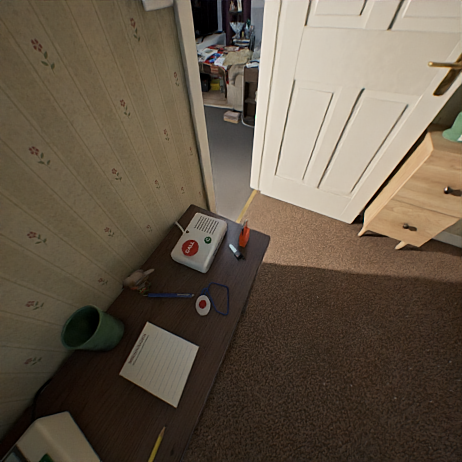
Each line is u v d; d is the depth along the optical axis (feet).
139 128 1.288
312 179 4.734
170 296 1.517
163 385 1.190
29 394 1.198
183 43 1.339
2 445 1.074
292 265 4.487
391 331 3.618
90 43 0.898
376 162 3.803
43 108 0.824
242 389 3.186
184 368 1.238
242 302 1.496
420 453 2.710
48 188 0.935
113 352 1.324
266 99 4.037
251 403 3.080
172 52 1.328
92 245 1.256
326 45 2.973
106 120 1.077
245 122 8.751
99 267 1.364
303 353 3.457
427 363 3.313
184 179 1.968
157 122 1.409
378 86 3.016
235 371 3.333
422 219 3.689
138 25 1.066
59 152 0.927
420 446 2.749
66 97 0.883
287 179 5.100
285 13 3.037
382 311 3.831
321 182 4.714
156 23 1.156
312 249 4.724
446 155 2.832
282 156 4.726
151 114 1.338
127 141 1.239
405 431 2.842
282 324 3.749
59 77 0.838
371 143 3.611
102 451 1.049
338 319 3.770
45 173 0.905
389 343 3.505
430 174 3.121
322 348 3.493
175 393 1.165
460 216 3.341
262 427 2.914
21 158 0.813
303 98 3.627
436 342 3.491
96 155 1.090
